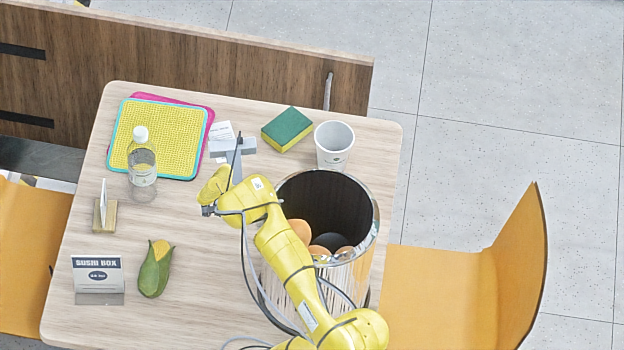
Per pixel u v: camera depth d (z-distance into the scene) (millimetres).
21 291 3704
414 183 4490
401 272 3788
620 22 4881
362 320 2698
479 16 4861
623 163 4571
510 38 4817
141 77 3871
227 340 3039
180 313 3361
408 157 4541
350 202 3285
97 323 3336
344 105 3817
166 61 3803
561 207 4471
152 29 3715
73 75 3914
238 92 3851
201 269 3426
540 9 4892
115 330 3328
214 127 3644
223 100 3690
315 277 2792
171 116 3644
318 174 3243
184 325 3345
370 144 3641
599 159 4574
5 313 3662
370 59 3691
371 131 3662
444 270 3796
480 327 3696
